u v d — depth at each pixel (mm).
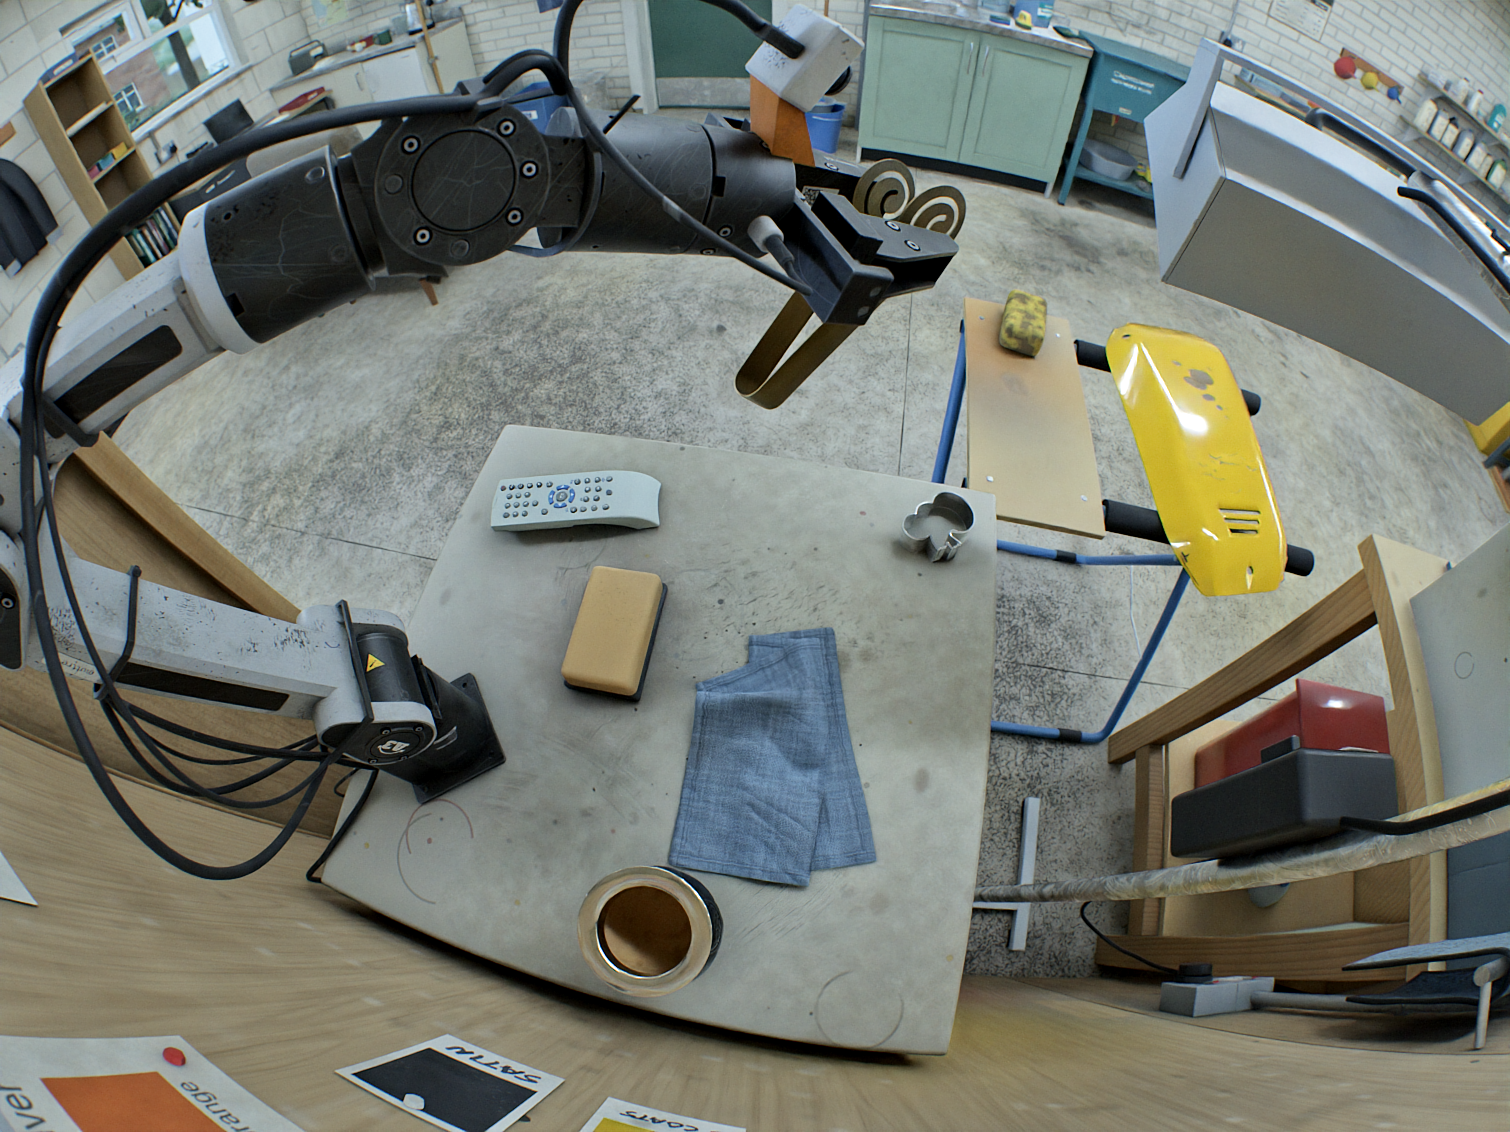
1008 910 1169
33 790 203
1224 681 926
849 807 454
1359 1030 292
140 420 2029
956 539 543
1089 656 1463
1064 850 1228
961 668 511
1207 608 1524
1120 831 1240
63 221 1418
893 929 408
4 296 1216
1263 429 1898
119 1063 73
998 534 1643
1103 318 2164
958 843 439
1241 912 938
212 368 2159
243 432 1911
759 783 457
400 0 2358
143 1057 84
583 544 572
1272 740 857
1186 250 287
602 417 1856
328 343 2148
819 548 569
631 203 189
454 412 1890
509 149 153
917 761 472
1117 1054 390
